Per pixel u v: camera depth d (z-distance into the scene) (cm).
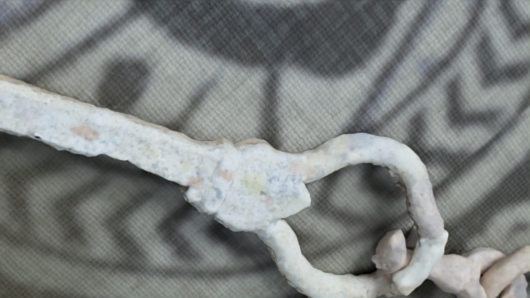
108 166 22.7
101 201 22.9
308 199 23.1
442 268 24.1
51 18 21.5
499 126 24.1
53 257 23.0
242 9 22.2
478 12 23.2
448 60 23.4
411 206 23.4
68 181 22.6
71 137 21.7
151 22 21.9
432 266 23.8
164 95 22.5
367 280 24.2
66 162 22.5
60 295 23.2
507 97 24.0
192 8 21.9
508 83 23.9
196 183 22.5
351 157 23.1
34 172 22.4
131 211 23.0
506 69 23.7
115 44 21.9
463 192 24.5
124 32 21.8
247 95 22.8
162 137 22.1
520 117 24.2
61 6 21.4
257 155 22.6
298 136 23.3
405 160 23.3
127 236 23.1
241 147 22.7
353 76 23.1
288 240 23.4
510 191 24.7
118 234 23.1
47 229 22.8
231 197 22.7
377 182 24.0
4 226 22.6
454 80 23.5
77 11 21.5
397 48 23.1
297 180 22.9
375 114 23.5
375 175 23.9
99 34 21.8
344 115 23.4
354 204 24.0
